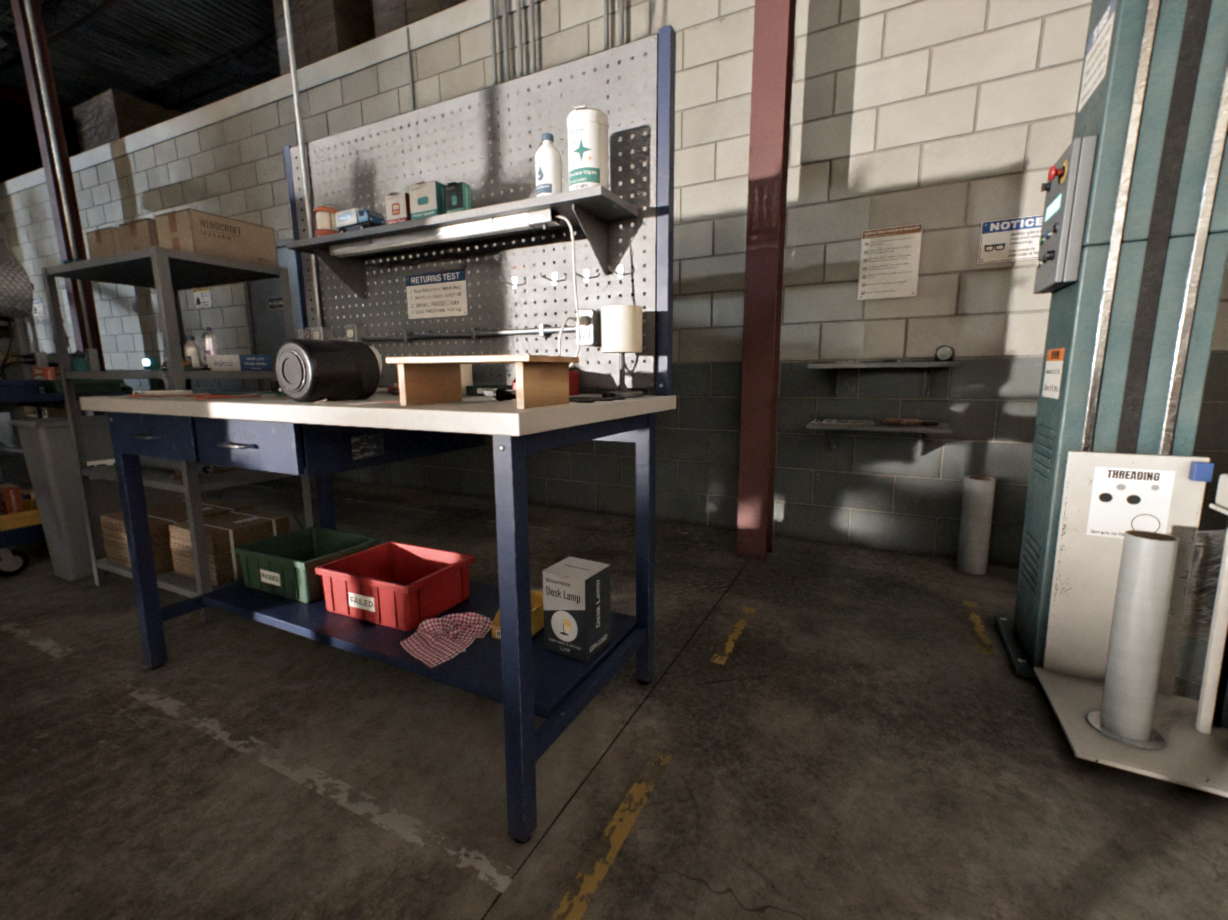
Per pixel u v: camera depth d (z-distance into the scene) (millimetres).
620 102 1487
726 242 3080
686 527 3361
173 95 10579
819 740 1427
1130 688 1348
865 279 2783
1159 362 1480
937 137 2572
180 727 1512
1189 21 1374
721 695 1622
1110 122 1460
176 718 1552
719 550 2926
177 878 1068
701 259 3160
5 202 7253
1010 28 2406
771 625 2063
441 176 1805
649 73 1440
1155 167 1434
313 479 4993
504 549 1027
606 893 1018
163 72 9985
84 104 7233
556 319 1678
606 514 3681
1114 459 1528
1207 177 1387
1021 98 2419
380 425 1078
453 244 1817
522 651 1057
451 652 1481
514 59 3541
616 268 1561
